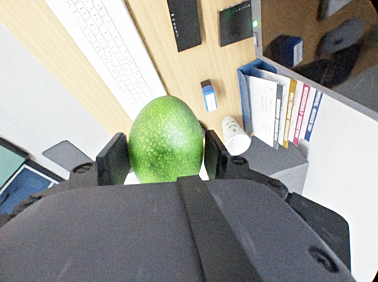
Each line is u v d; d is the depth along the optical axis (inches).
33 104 48.61
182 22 12.91
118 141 4.15
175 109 4.01
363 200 16.57
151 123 3.83
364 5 4.63
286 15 7.74
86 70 15.77
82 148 61.65
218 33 14.12
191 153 4.13
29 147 59.58
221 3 13.07
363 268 20.00
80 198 1.99
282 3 7.73
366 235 17.76
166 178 4.10
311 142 22.12
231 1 13.03
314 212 2.55
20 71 42.45
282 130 16.92
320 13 6.10
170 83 17.20
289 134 17.80
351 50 5.52
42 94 46.73
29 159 63.19
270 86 14.08
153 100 4.35
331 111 16.75
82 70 15.75
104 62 14.70
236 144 19.91
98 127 55.62
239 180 2.37
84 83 16.60
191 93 18.14
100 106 18.45
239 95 18.71
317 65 7.05
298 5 6.90
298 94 14.22
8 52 39.53
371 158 14.09
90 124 54.58
